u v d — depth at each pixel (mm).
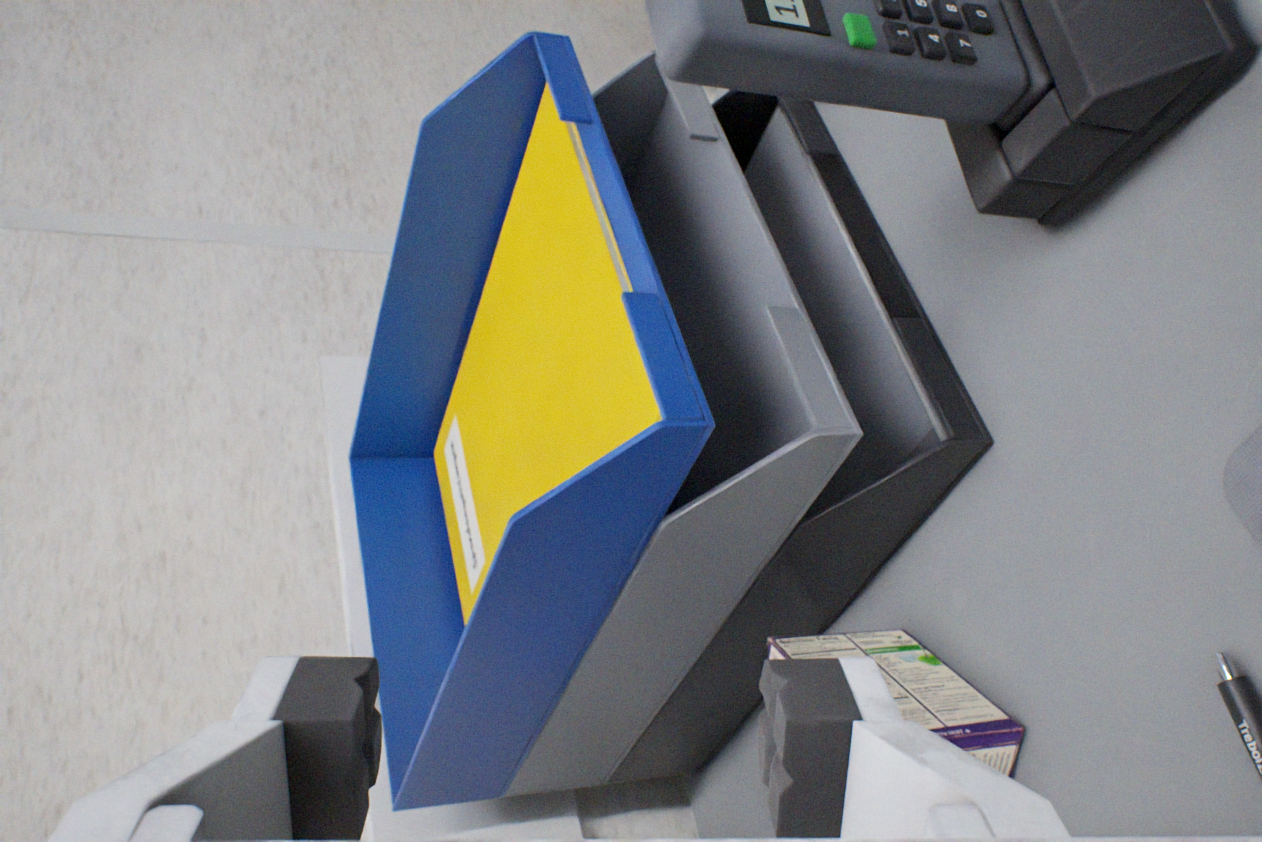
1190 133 385
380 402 749
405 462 798
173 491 781
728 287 544
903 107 384
